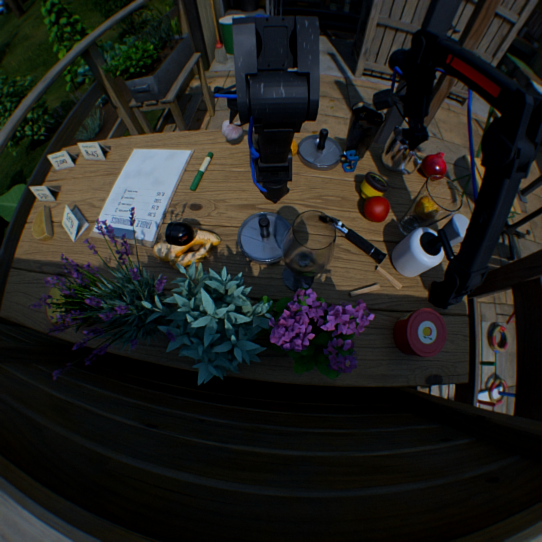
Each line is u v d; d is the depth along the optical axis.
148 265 0.528
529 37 1.301
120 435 0.309
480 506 0.148
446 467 0.262
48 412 0.288
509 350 1.185
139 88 0.955
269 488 0.246
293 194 0.573
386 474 0.273
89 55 0.711
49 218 0.571
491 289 0.502
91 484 0.169
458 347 0.464
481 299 1.288
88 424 0.307
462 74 0.235
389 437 0.423
